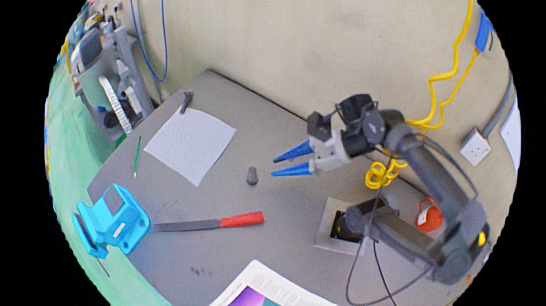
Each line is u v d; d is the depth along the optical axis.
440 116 0.422
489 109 0.289
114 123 1.427
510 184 0.266
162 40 0.902
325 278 0.441
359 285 0.428
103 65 0.626
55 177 1.027
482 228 0.134
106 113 1.390
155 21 0.818
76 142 1.408
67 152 1.297
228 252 0.459
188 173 0.565
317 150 0.437
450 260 0.144
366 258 0.477
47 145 1.143
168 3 0.676
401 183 0.623
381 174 0.459
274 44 0.587
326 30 0.469
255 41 0.616
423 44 0.342
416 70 0.396
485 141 0.326
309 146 0.469
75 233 0.844
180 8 0.667
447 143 0.450
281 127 0.696
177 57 0.929
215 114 0.696
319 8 0.433
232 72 0.781
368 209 0.390
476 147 0.345
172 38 0.841
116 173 0.516
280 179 0.593
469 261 0.107
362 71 0.493
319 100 0.644
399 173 0.640
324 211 0.536
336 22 0.438
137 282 0.896
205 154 0.607
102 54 0.597
